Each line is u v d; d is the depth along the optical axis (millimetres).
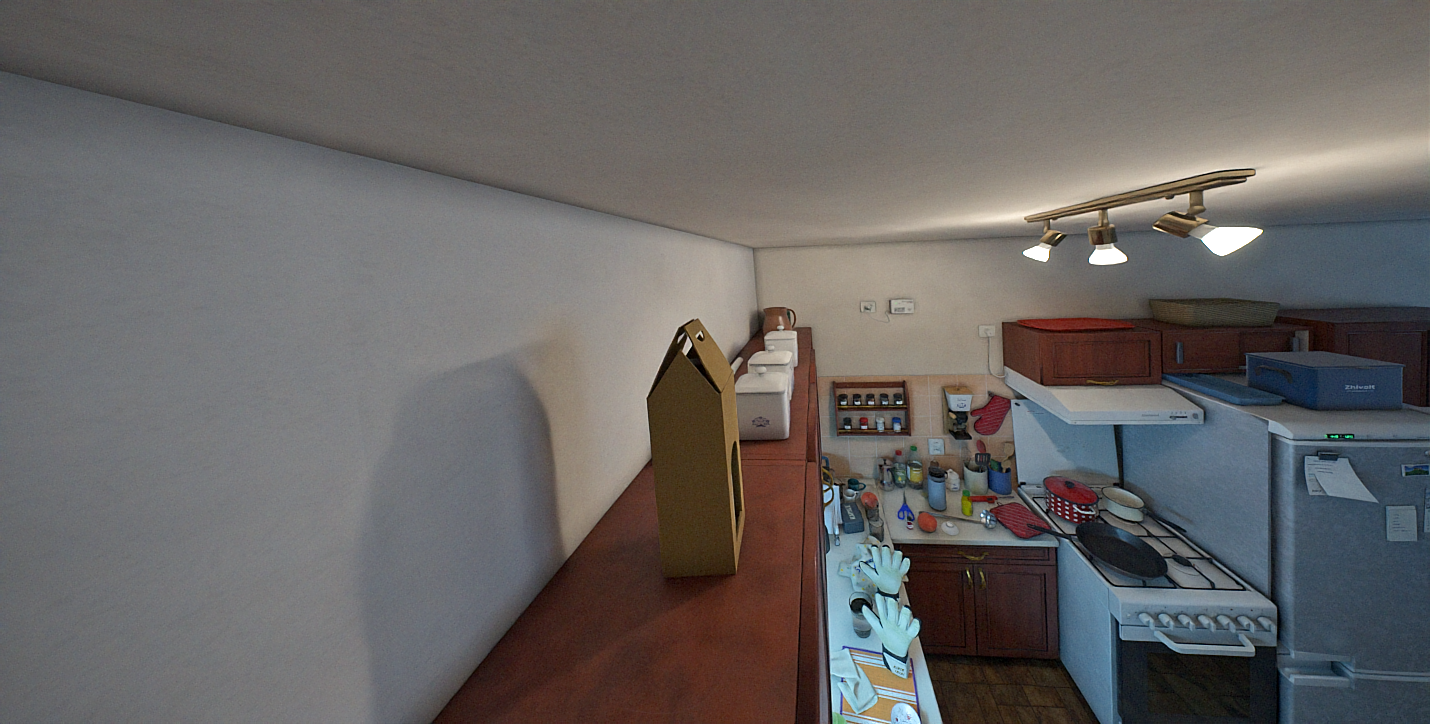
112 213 162
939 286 1824
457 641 296
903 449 1882
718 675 296
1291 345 1468
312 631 215
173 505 172
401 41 133
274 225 210
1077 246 1760
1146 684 1181
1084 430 1735
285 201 215
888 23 134
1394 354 1380
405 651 260
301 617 211
